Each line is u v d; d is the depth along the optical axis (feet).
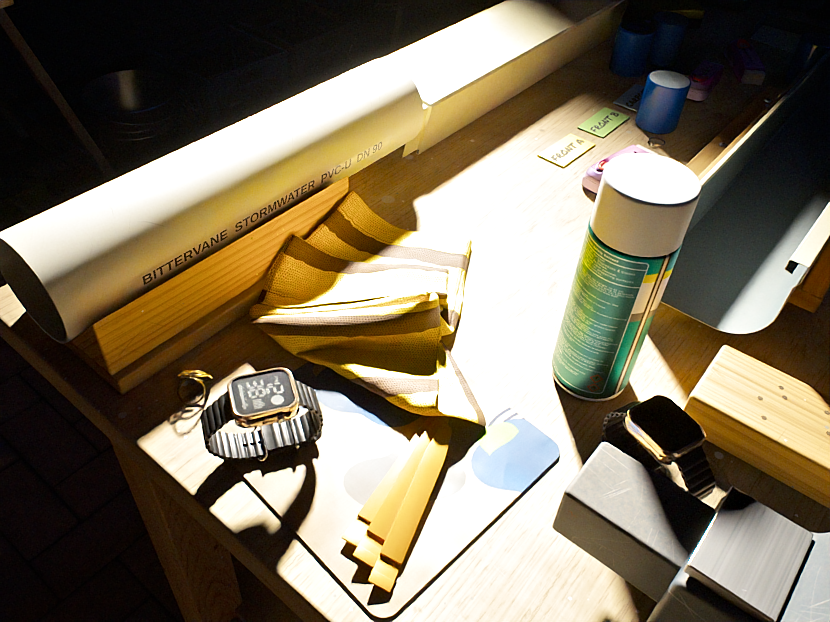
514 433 1.714
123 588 4.320
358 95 2.177
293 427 1.656
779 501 1.613
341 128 2.108
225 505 1.549
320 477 1.603
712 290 2.052
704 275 2.100
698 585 1.155
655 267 1.494
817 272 2.009
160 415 1.718
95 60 9.502
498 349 1.925
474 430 1.716
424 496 1.550
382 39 10.407
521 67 2.866
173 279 1.739
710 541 1.180
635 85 3.116
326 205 2.082
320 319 1.829
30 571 4.371
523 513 1.564
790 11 3.868
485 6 11.479
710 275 2.101
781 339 1.998
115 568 4.410
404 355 1.866
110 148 7.210
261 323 1.859
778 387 1.712
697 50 3.429
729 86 3.162
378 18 10.827
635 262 1.483
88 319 1.672
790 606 1.107
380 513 1.509
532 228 2.331
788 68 3.190
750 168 2.551
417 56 2.636
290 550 1.479
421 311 1.824
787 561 1.160
